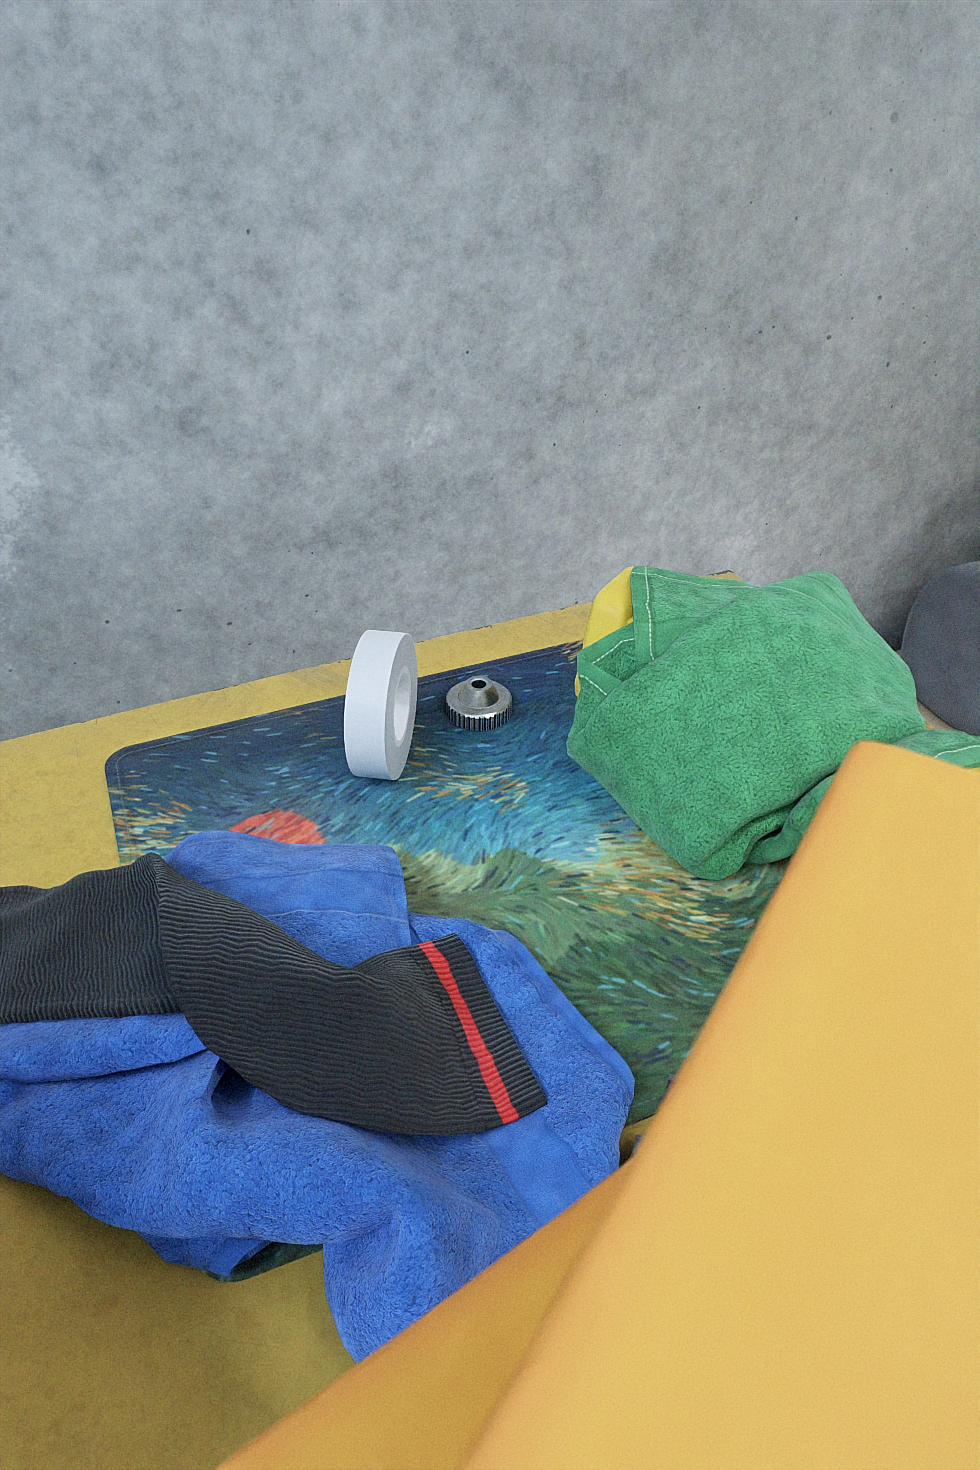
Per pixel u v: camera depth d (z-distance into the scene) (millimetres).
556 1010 365
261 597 921
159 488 818
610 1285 50
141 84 643
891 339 1059
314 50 675
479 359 872
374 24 680
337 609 965
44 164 647
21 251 672
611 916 411
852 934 69
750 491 1104
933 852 76
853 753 86
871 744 87
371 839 446
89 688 899
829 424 1095
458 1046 344
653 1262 51
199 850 398
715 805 402
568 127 782
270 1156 274
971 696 1188
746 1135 57
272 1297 289
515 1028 361
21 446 750
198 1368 273
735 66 807
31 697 879
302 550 910
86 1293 288
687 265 902
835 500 1171
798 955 68
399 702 484
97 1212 282
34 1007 342
